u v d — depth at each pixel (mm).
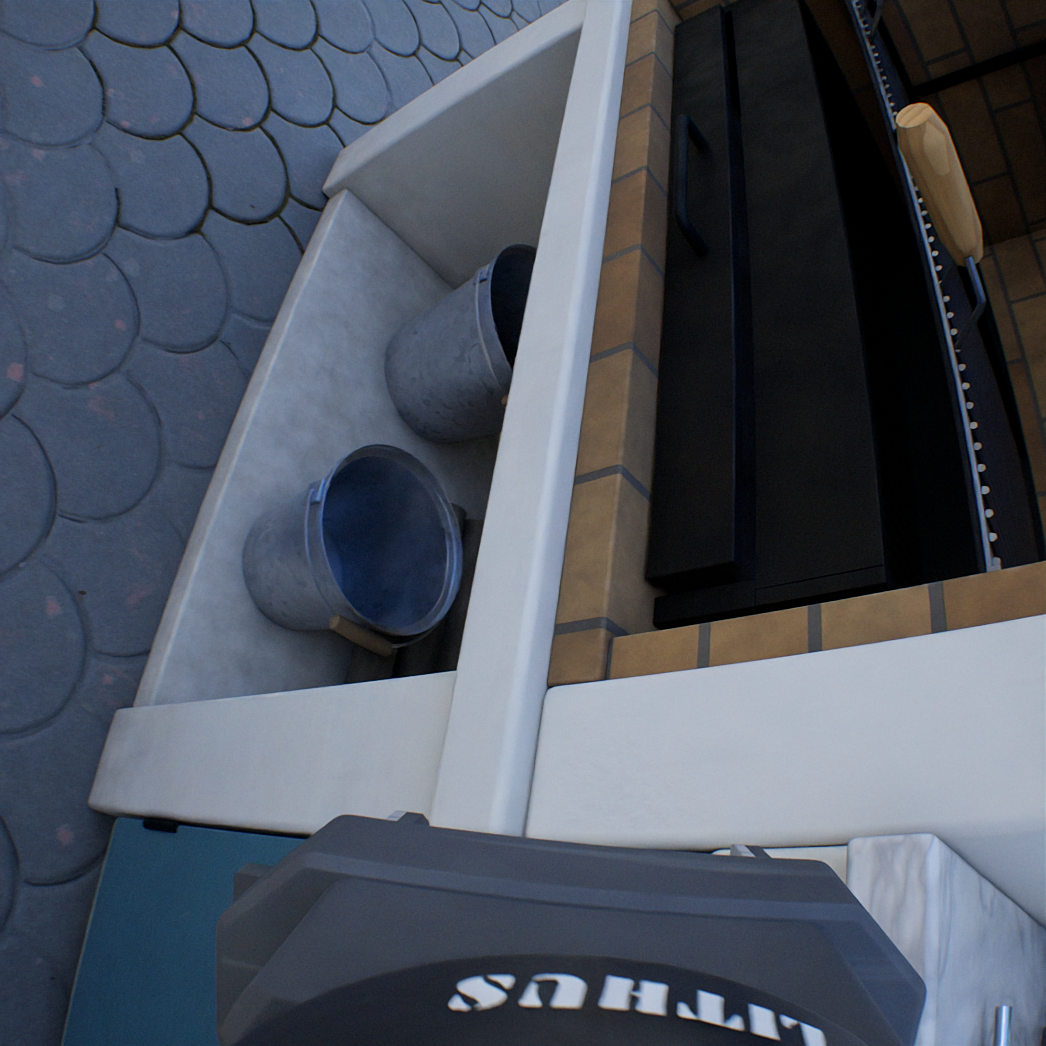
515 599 529
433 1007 58
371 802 551
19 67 899
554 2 2281
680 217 651
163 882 670
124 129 1031
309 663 1064
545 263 704
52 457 882
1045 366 1030
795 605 499
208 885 627
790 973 99
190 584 948
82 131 971
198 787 696
